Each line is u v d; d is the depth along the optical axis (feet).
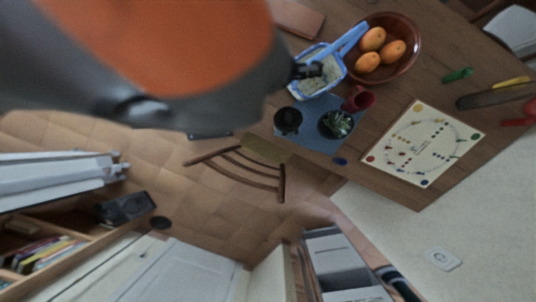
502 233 1.548
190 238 5.562
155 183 4.859
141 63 0.253
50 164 2.952
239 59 0.285
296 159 4.568
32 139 4.436
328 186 4.845
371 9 1.532
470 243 1.680
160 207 5.147
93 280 3.574
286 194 4.950
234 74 0.303
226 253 5.778
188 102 0.345
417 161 1.996
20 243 3.565
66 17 0.208
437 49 1.635
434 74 1.710
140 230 5.237
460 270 1.610
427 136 1.892
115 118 0.410
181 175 4.765
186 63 0.252
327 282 3.494
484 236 1.632
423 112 1.803
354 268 3.367
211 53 0.252
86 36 0.229
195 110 0.373
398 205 2.674
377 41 1.425
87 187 3.569
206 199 5.034
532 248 1.357
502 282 1.366
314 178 4.762
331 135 1.756
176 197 5.018
